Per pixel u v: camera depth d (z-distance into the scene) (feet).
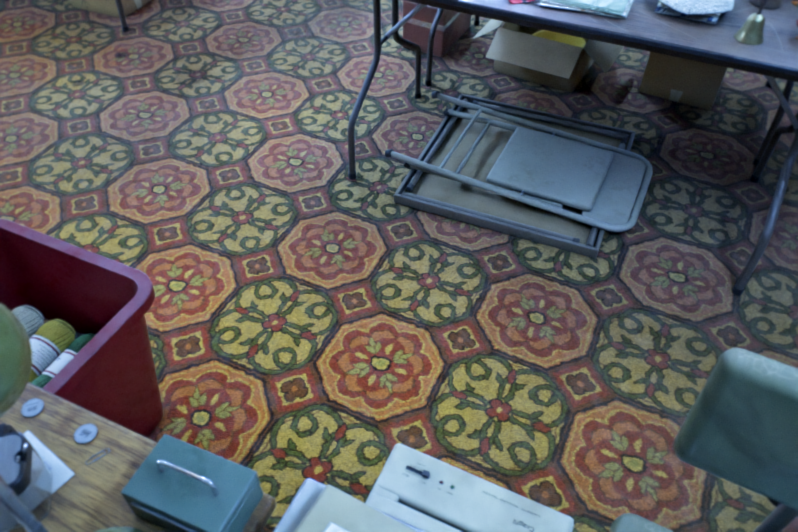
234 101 9.022
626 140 8.404
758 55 5.109
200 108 8.891
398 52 10.003
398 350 6.136
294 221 7.363
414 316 6.422
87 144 8.300
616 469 5.350
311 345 6.168
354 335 6.253
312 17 10.743
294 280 6.740
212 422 5.605
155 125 8.604
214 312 6.438
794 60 5.061
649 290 6.694
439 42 9.749
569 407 5.739
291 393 5.805
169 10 10.835
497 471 5.321
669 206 7.592
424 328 6.320
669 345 6.218
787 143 8.450
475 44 10.188
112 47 9.980
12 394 2.273
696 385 5.914
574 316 6.446
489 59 9.878
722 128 8.669
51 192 7.655
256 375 5.934
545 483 5.258
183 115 8.771
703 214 7.501
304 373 5.951
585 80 9.477
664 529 3.485
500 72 9.603
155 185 7.766
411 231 7.269
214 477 2.778
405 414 5.668
